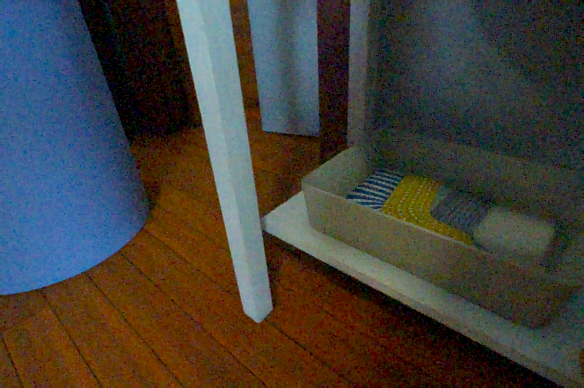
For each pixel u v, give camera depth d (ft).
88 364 1.776
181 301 2.103
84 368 1.757
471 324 1.180
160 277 2.297
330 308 1.982
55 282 2.308
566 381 1.016
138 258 2.481
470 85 1.841
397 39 1.991
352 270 1.467
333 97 2.417
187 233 2.704
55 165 2.039
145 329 1.940
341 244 1.594
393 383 1.584
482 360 1.648
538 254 1.425
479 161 1.769
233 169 1.387
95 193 2.304
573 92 1.562
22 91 1.807
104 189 2.367
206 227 2.756
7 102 1.771
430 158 1.944
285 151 3.928
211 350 1.798
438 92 1.973
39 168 1.979
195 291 2.167
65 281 2.324
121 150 2.550
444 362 1.653
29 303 2.172
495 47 1.685
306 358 1.723
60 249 2.229
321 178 1.715
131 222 2.663
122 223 2.566
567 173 1.531
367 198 1.820
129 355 1.804
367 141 1.991
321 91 2.464
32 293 2.247
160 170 3.727
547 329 1.143
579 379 0.997
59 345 1.887
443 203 1.745
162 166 3.813
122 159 2.555
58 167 2.056
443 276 1.273
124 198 2.569
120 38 4.152
